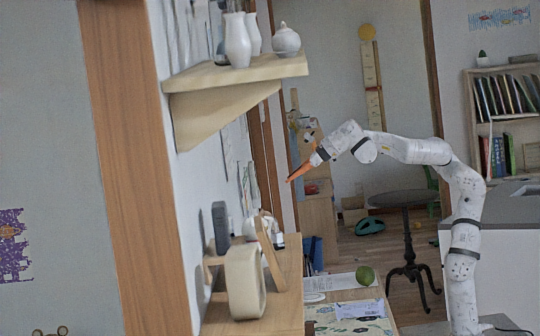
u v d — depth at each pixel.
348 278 3.922
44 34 3.606
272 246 2.206
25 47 3.614
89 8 1.683
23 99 3.639
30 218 3.697
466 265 3.459
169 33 1.986
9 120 3.651
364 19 9.252
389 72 9.311
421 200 6.239
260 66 1.831
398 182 9.445
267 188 5.129
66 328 3.618
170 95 1.846
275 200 6.471
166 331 1.754
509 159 6.310
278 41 2.119
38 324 3.750
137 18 1.683
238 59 1.865
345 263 7.823
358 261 7.834
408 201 6.238
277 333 1.813
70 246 3.707
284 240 2.535
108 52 1.692
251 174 3.780
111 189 1.723
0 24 3.606
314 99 9.363
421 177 9.433
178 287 1.743
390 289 6.955
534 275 4.404
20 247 3.709
